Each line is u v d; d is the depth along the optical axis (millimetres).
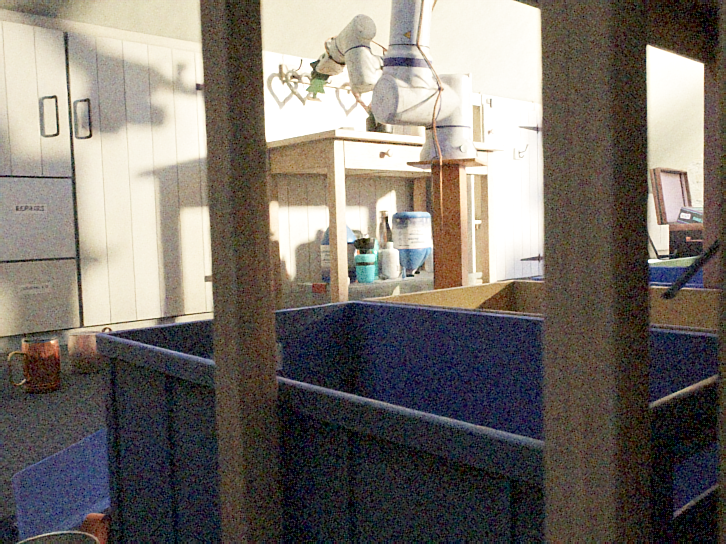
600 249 265
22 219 2333
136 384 706
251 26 463
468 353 860
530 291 1264
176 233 2717
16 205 2319
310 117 3165
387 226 3129
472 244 3438
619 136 262
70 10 2411
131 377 714
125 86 2562
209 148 471
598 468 271
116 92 2540
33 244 2359
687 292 1058
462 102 2283
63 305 2432
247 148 463
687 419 433
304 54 3111
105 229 2526
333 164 2607
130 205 2591
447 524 400
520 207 4286
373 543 449
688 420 434
